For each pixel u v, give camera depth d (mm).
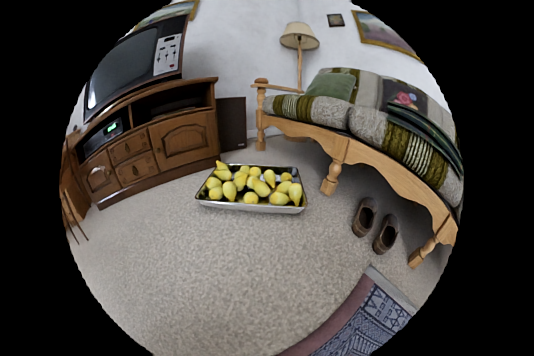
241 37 626
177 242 350
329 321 146
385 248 249
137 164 463
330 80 618
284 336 135
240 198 552
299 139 1264
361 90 550
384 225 342
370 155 342
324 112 413
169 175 637
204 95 707
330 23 363
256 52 805
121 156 374
